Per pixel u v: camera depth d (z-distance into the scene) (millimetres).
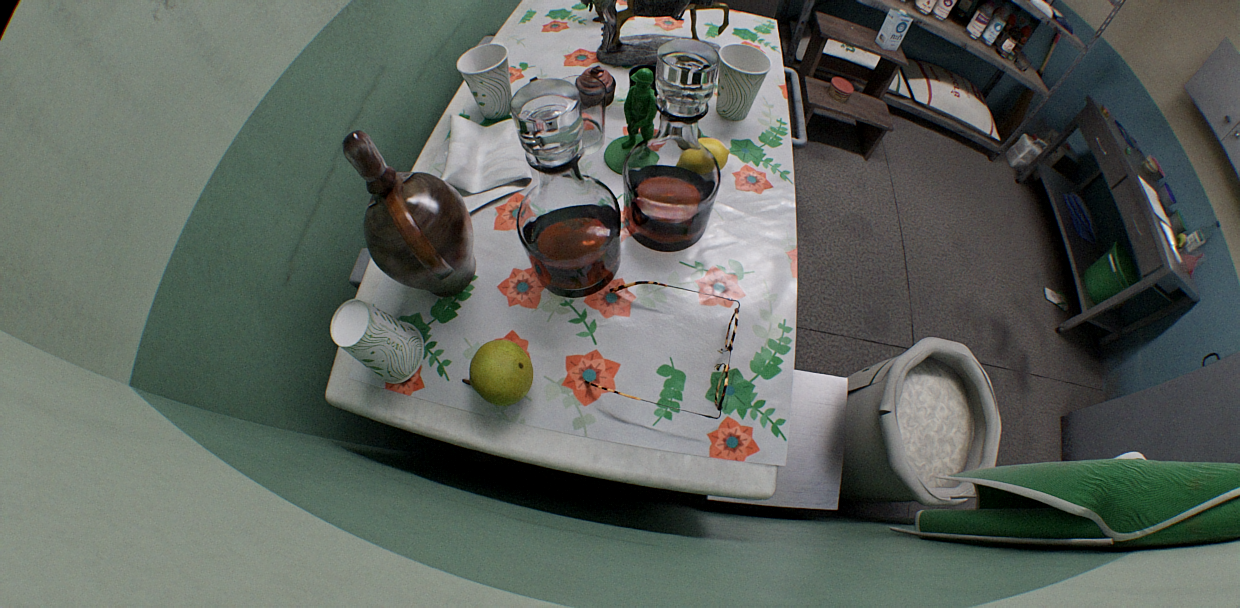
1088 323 1430
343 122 470
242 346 367
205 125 242
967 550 372
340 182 505
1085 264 1282
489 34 810
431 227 365
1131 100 889
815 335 1385
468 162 531
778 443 442
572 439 443
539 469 1231
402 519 253
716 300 497
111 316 170
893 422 791
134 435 119
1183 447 485
